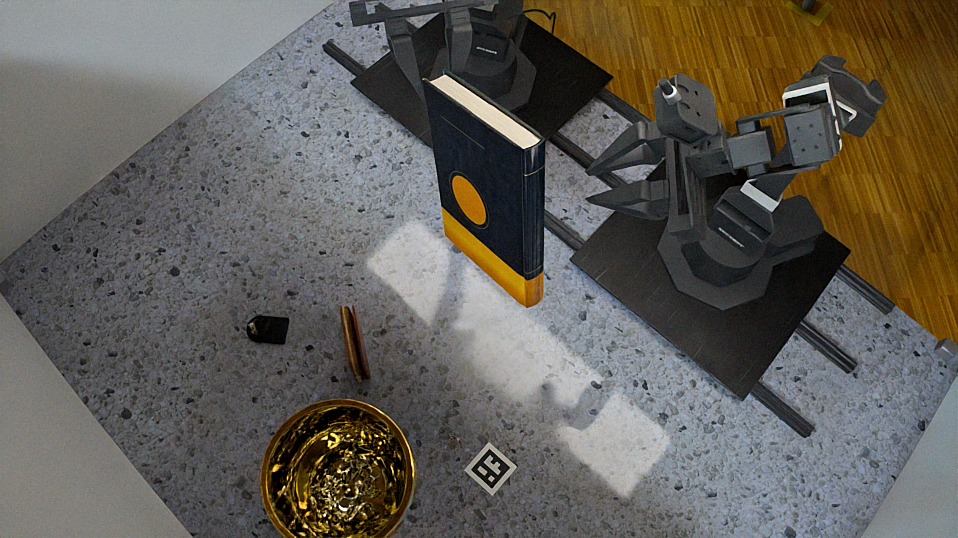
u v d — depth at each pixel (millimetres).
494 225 732
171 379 1115
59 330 1146
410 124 1295
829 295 1192
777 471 1066
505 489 1052
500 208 699
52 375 1061
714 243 1110
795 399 1114
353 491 1039
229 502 1037
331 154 1297
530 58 1365
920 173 2301
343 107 1342
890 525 964
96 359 1126
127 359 1127
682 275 1165
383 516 994
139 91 1205
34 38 970
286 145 1305
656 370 1133
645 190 612
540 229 695
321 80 1369
